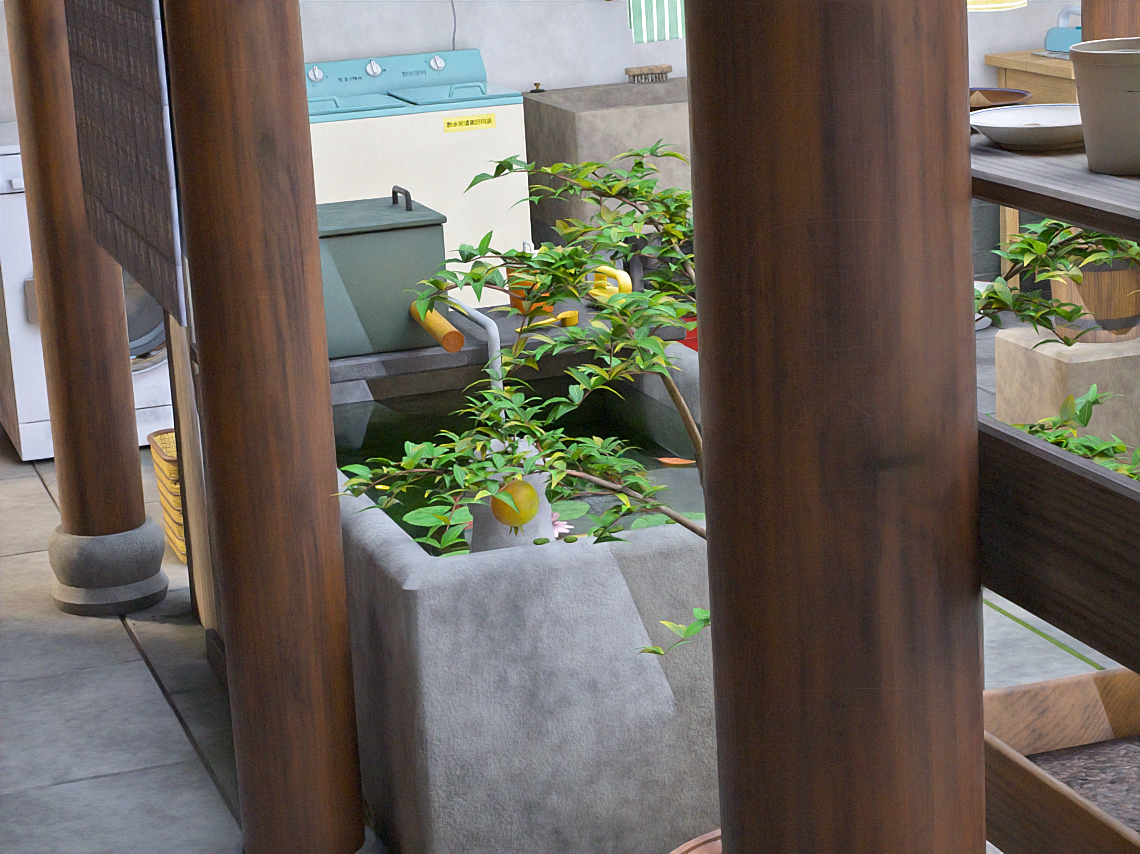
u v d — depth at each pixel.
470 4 7.649
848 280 1.647
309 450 3.656
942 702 1.733
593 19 7.777
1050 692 2.142
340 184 7.151
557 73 7.777
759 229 1.656
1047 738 2.150
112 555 5.563
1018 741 2.142
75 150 5.394
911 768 1.730
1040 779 1.947
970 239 1.708
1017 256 2.900
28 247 6.808
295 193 3.578
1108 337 5.794
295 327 3.609
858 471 1.676
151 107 4.127
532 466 3.228
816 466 1.678
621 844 3.808
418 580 3.636
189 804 4.510
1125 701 2.167
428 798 3.700
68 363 5.497
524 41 7.724
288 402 3.624
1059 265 3.060
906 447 1.679
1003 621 5.215
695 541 3.753
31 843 4.380
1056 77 7.835
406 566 3.670
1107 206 1.587
